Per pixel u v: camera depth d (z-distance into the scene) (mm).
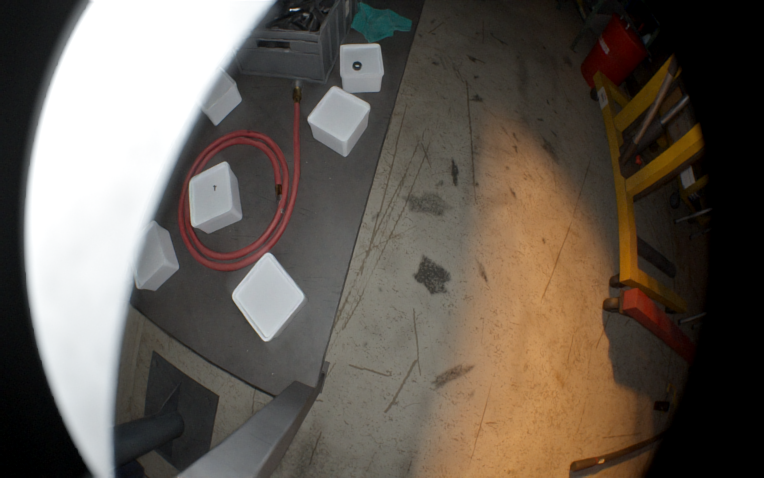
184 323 536
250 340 538
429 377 700
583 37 1214
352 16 765
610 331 735
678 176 808
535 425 658
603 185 893
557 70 1055
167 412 567
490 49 1038
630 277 627
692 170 685
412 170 852
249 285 504
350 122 603
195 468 141
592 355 714
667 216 895
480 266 783
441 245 795
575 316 750
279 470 610
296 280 576
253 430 253
